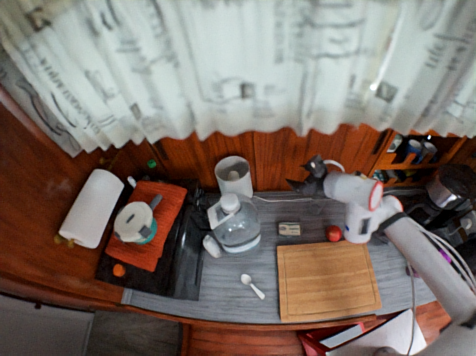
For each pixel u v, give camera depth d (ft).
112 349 3.550
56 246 1.261
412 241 1.128
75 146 1.257
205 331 3.952
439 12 0.401
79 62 0.673
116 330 3.923
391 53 0.686
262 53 0.745
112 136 1.151
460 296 0.690
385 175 2.938
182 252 1.756
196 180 2.338
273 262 2.317
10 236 0.847
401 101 0.871
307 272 2.105
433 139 2.376
